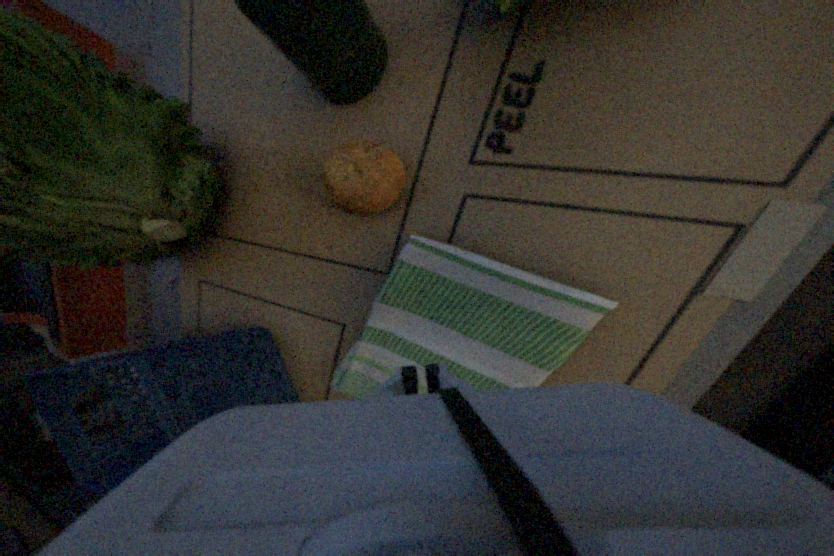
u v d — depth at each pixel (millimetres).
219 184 242
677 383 165
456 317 194
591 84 147
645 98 141
